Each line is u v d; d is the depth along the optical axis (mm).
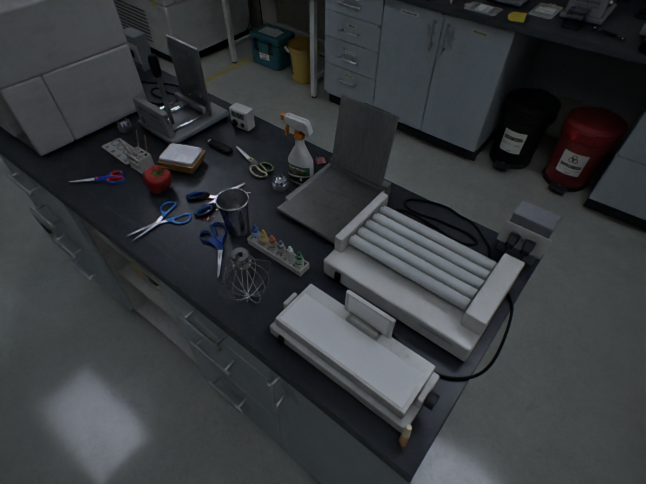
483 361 1919
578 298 2151
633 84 2570
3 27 1182
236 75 3666
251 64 3802
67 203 1291
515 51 2387
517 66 2581
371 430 851
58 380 1852
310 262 1136
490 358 1929
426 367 858
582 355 1945
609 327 2043
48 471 1621
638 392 1837
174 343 1829
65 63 1338
